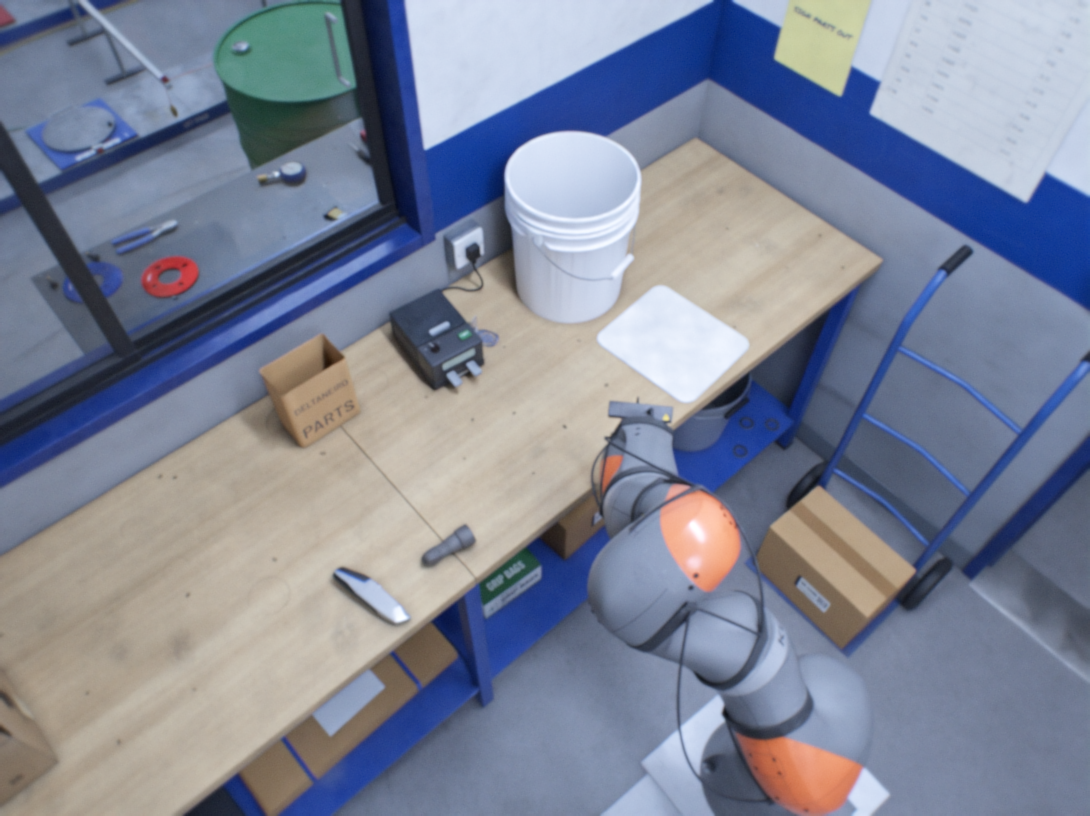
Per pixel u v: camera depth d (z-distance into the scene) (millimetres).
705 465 2777
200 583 1749
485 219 2172
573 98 2107
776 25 2178
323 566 1773
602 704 2500
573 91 2090
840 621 2509
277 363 1840
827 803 1251
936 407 2464
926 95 1964
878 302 2417
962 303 2202
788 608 2676
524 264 2064
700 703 2504
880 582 2441
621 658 2580
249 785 2161
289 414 1829
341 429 1970
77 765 1544
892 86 2017
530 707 2494
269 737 1575
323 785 2208
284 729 1593
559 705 2498
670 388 2041
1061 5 1651
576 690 2523
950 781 2386
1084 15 1630
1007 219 1981
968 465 2490
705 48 2351
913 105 2002
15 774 1474
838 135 2215
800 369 2834
